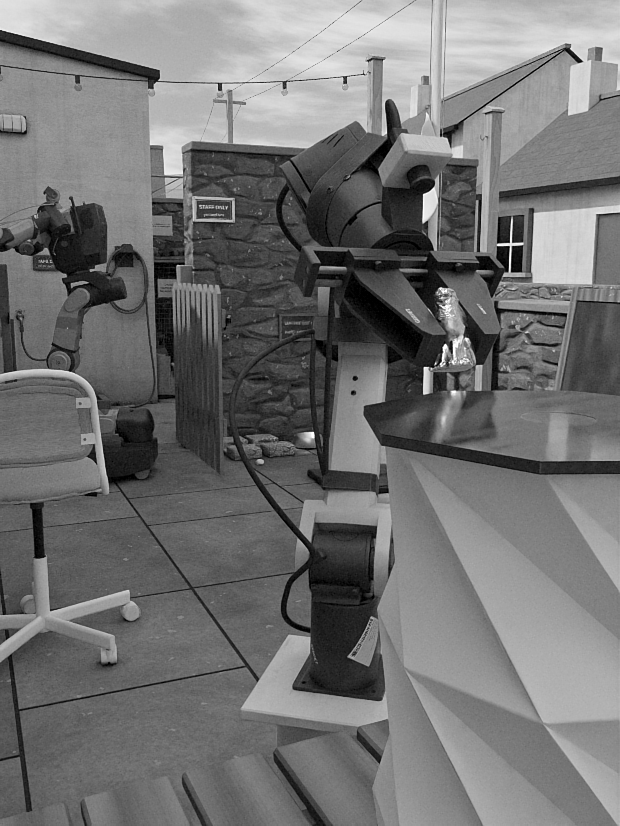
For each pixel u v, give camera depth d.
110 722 1.976
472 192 5.468
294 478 4.282
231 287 4.928
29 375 2.054
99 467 2.215
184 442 4.793
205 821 0.507
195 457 4.754
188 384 4.592
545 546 0.286
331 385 5.289
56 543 3.261
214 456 4.199
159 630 2.478
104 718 1.993
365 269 0.528
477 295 0.538
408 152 0.517
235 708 2.039
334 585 0.786
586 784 0.286
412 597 0.323
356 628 0.790
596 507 0.277
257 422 5.130
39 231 3.858
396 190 0.549
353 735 0.750
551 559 0.288
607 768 0.300
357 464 0.837
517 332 4.685
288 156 4.938
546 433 0.302
